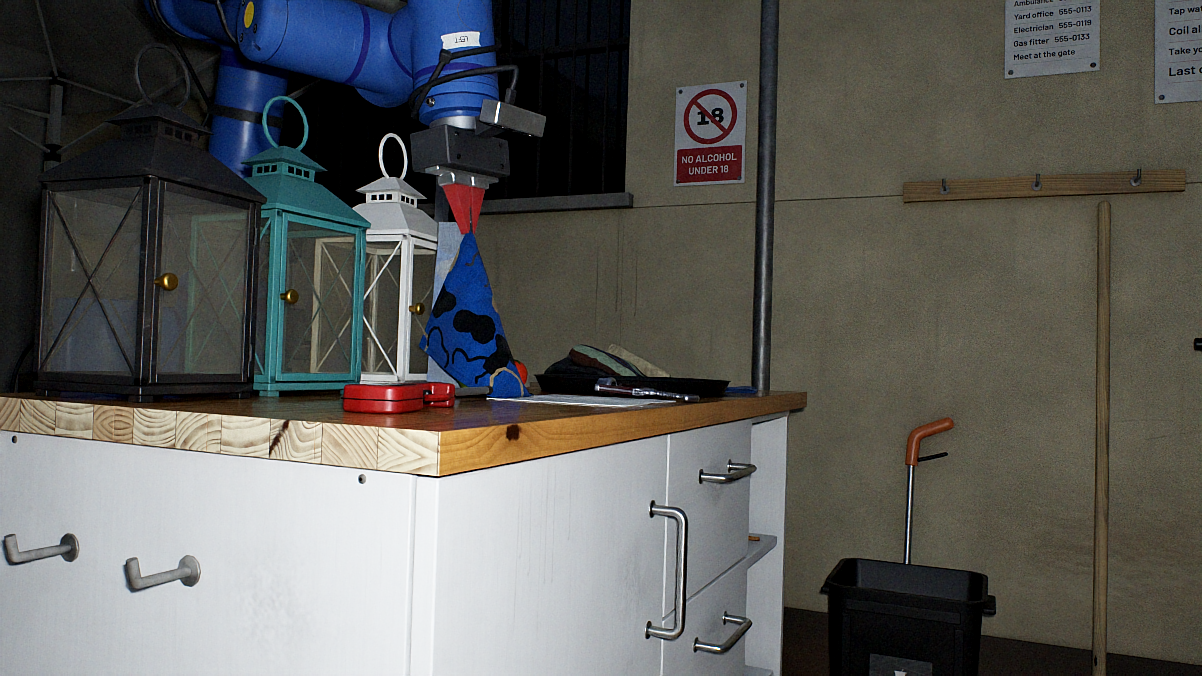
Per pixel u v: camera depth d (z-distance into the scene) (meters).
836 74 2.294
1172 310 1.958
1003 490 2.090
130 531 0.665
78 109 3.513
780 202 2.344
